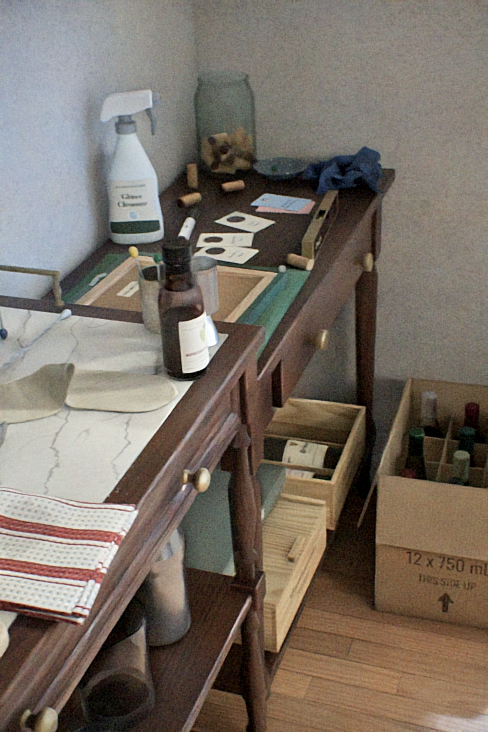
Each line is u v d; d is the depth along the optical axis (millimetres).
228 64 2054
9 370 1180
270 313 1489
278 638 1715
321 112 2039
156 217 1731
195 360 1130
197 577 1445
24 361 1197
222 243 1728
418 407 2205
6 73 1441
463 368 2207
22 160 1509
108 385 1135
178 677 1286
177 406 1097
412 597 1997
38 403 1108
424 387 2176
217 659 1309
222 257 1680
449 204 2043
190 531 1763
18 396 1124
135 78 1826
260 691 1512
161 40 1908
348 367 2300
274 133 2092
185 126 2064
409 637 1976
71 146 1640
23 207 1527
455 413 2185
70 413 1093
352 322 2242
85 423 1075
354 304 2219
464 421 2127
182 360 1126
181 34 1990
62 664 897
